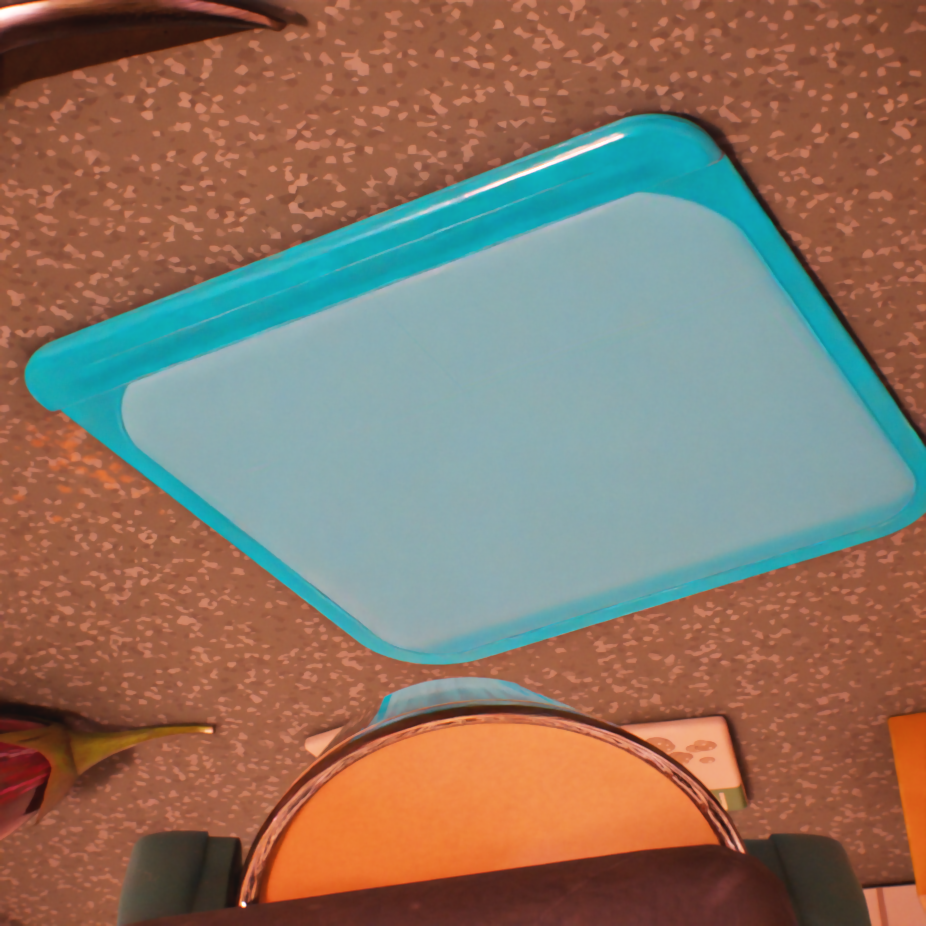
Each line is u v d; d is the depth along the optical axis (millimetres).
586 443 615
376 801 232
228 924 73
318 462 622
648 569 656
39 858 790
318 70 526
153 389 601
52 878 800
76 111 536
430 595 666
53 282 579
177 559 663
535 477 626
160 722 726
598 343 585
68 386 596
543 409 605
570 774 233
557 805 233
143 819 770
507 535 645
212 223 563
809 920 233
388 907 73
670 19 514
